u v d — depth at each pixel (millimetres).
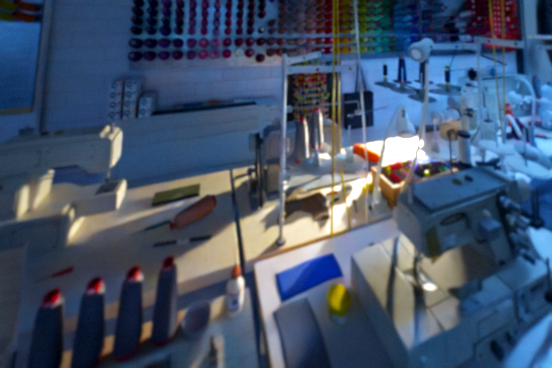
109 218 953
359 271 662
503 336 582
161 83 2044
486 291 610
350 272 745
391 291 607
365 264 674
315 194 1064
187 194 1072
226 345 585
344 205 1038
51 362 517
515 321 601
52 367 518
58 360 528
